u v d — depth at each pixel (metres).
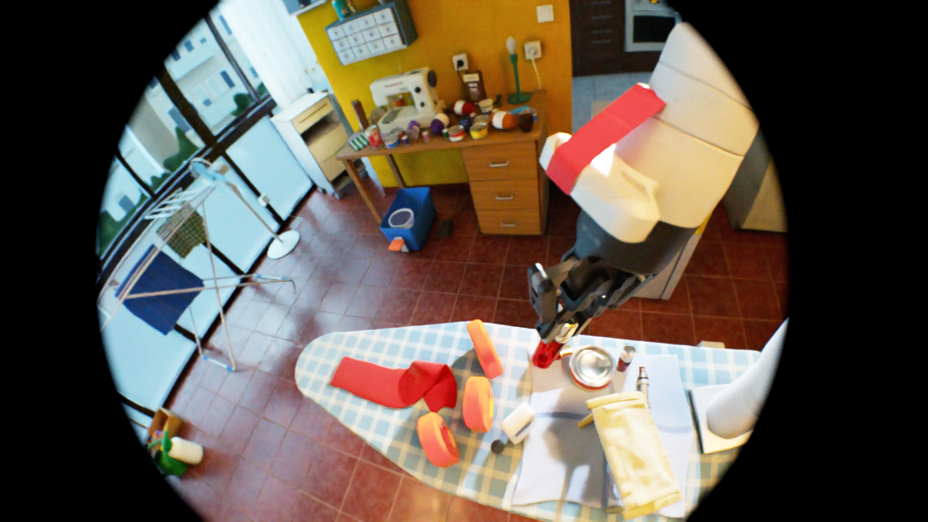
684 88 0.133
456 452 0.548
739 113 0.121
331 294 2.214
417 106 1.694
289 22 2.609
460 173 2.406
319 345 0.840
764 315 1.270
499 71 1.709
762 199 1.319
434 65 1.781
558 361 0.635
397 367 0.733
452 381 0.670
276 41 2.523
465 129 1.592
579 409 0.566
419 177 2.560
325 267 2.423
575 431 0.545
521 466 0.534
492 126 1.553
